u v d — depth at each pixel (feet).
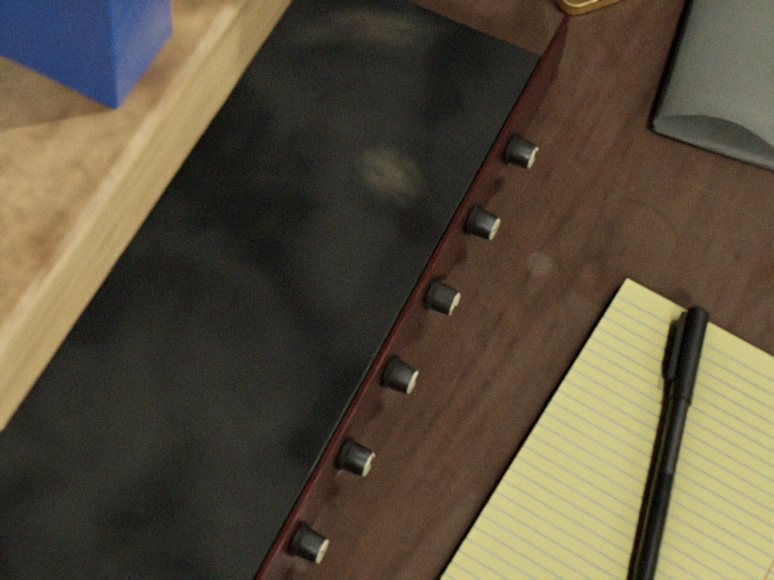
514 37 3.220
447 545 2.749
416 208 2.880
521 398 2.871
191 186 2.898
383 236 2.854
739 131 3.113
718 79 3.098
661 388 2.857
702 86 3.097
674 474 2.759
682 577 2.703
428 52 3.031
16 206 1.258
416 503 2.782
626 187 3.068
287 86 2.996
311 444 2.676
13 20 1.277
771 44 3.141
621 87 3.169
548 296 2.963
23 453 2.667
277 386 2.723
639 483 2.777
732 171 3.086
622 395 2.850
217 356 2.748
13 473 2.651
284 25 3.058
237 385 2.724
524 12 3.248
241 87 2.994
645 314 2.922
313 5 3.079
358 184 2.901
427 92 2.991
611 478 2.781
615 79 3.178
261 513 2.622
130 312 2.784
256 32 1.408
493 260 2.995
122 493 2.637
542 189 3.064
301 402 2.710
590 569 2.708
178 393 2.717
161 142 1.317
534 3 3.258
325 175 2.910
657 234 3.023
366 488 2.793
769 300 2.963
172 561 2.585
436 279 2.858
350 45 3.038
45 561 2.584
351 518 2.769
